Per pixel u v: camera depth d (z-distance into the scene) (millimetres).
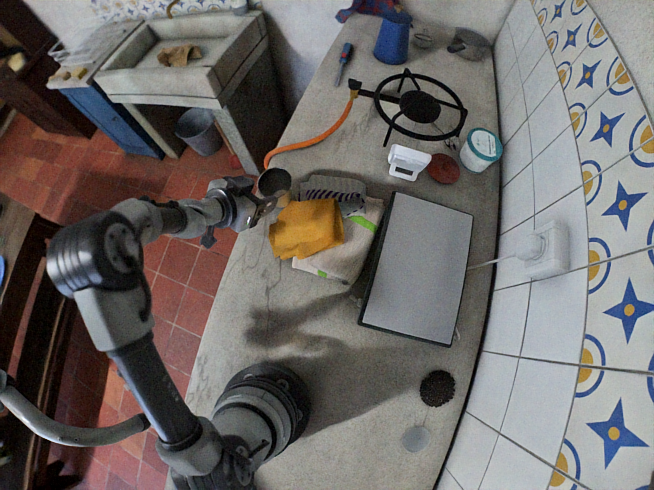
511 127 608
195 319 1408
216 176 1662
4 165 1870
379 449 461
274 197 498
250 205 425
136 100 1040
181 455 177
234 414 307
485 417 399
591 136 300
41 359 894
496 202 612
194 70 836
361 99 706
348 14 845
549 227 352
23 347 905
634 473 120
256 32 998
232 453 208
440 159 632
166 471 1128
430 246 531
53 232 942
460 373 502
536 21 473
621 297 210
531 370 333
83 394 1240
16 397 199
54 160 1813
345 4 876
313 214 551
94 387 1261
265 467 450
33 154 1869
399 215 550
